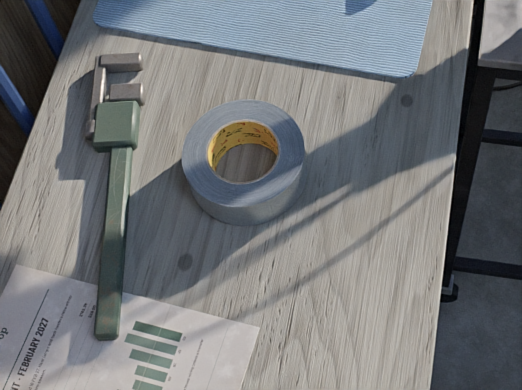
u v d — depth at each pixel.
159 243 0.939
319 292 0.904
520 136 1.761
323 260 0.921
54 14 1.263
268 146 0.986
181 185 0.972
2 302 0.913
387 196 0.954
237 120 0.953
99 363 0.877
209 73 1.044
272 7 1.082
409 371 0.860
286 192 0.916
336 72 1.036
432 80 1.024
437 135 0.988
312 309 0.895
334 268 0.916
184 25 1.075
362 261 0.918
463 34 1.054
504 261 1.848
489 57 1.056
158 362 0.874
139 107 1.013
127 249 0.937
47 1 1.236
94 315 0.902
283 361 0.870
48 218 0.960
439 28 1.060
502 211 1.905
